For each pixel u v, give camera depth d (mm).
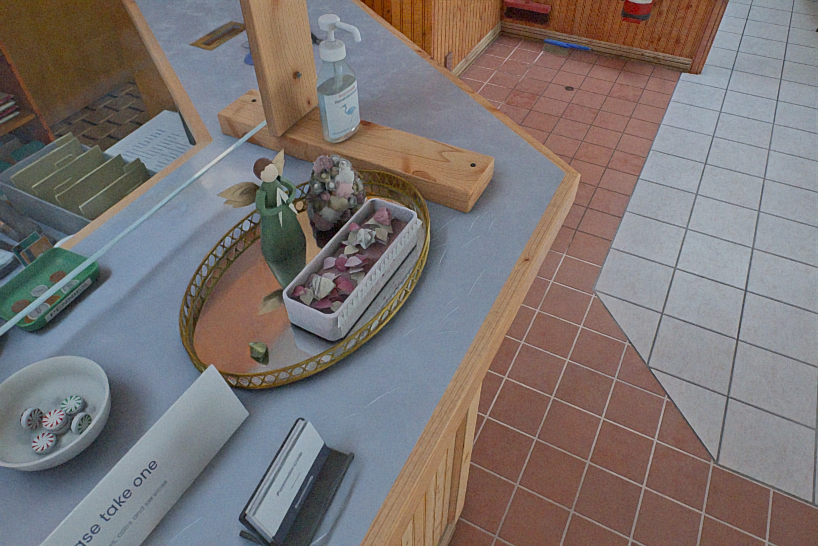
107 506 455
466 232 745
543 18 3358
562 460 1651
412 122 927
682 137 2767
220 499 509
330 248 660
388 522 494
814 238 2272
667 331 1965
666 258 2206
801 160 2628
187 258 719
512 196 795
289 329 627
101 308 664
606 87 3103
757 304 2043
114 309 663
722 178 2543
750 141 2737
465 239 736
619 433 1707
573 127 2839
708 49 3085
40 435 540
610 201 2444
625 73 3206
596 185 2521
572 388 1815
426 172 772
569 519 1539
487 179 798
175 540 486
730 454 1658
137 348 624
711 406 1765
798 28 3575
